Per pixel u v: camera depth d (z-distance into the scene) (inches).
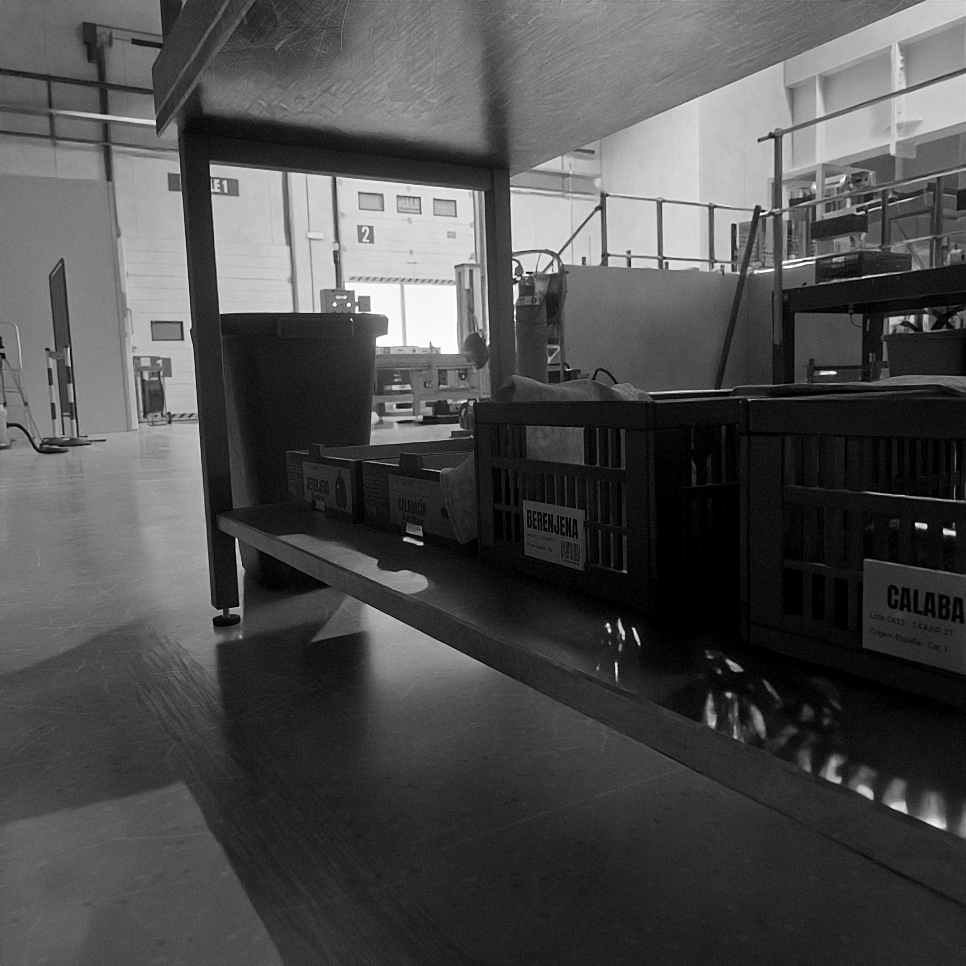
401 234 655.40
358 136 56.81
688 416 27.47
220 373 56.64
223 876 27.81
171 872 28.16
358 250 638.54
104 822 31.66
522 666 25.28
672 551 27.57
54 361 395.83
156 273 567.29
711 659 23.52
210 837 30.30
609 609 29.08
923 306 260.19
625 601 28.82
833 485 21.55
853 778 16.31
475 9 38.35
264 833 30.44
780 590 23.10
